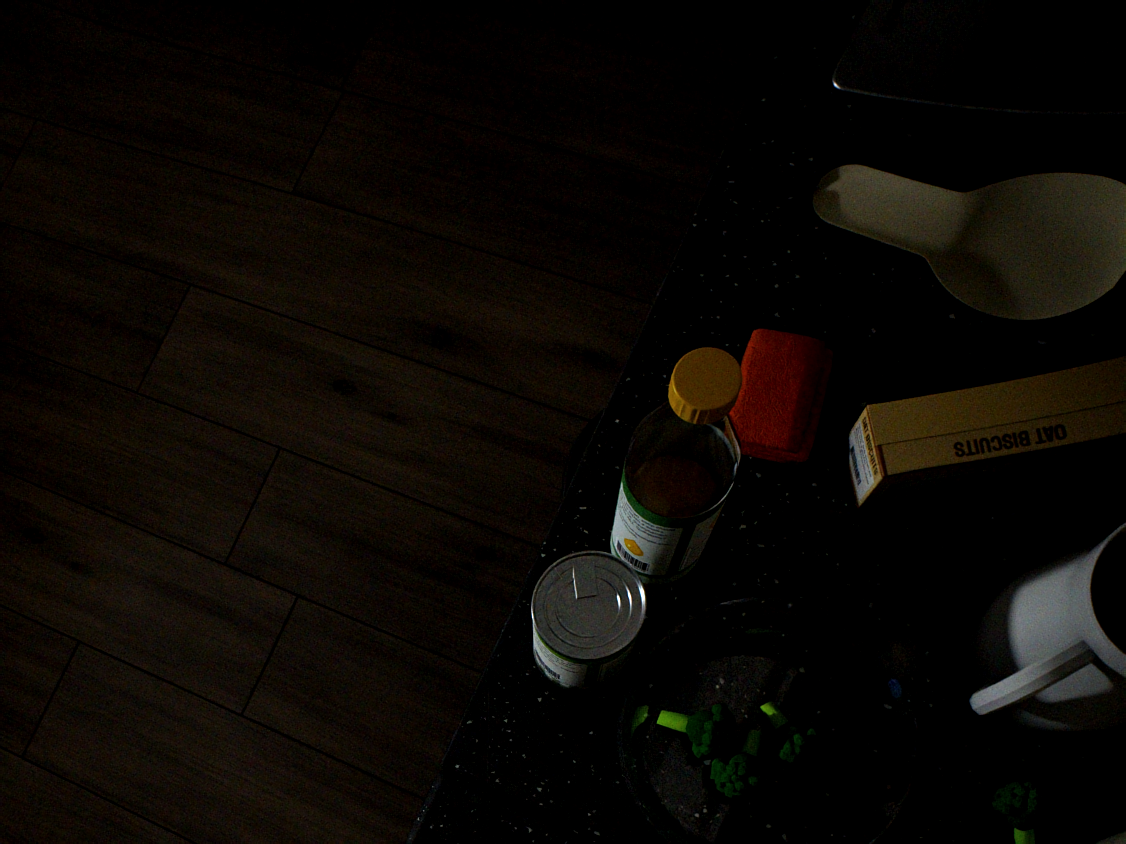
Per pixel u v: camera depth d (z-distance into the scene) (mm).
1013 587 626
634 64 1787
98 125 1991
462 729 742
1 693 1837
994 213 713
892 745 684
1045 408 640
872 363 725
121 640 1807
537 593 641
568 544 748
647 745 715
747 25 1756
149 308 1900
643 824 707
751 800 696
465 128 1832
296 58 1925
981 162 732
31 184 2000
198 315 1878
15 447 1910
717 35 1764
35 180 1999
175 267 1904
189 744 1752
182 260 1903
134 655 1798
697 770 706
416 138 1848
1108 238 694
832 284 740
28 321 1949
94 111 1998
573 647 631
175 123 1956
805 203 753
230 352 1853
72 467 1880
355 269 1830
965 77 731
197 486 1824
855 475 701
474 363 1758
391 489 1752
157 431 1857
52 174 1993
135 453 1859
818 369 707
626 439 752
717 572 724
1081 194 697
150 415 1865
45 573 1857
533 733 732
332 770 1696
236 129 1926
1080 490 685
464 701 1670
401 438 1762
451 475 1734
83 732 1794
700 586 725
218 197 1910
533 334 1745
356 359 1802
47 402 1912
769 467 728
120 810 1758
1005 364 707
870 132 752
